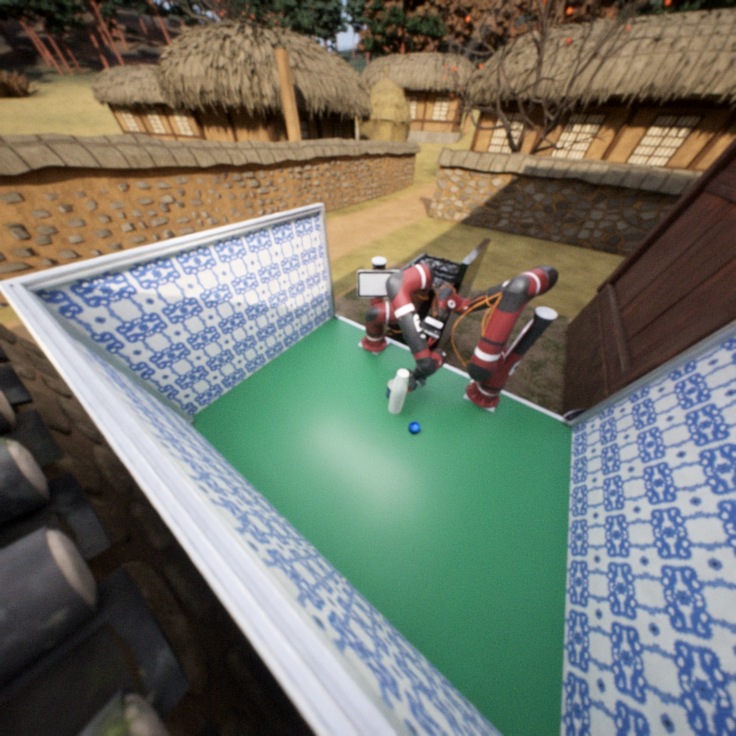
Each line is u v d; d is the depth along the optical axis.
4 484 0.314
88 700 0.246
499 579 0.804
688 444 0.665
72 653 0.267
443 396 1.349
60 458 0.445
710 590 0.484
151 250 0.758
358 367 1.486
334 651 0.202
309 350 1.580
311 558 0.638
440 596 0.769
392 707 0.267
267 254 1.141
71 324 0.684
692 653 0.464
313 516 0.913
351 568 0.810
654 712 0.471
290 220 1.162
